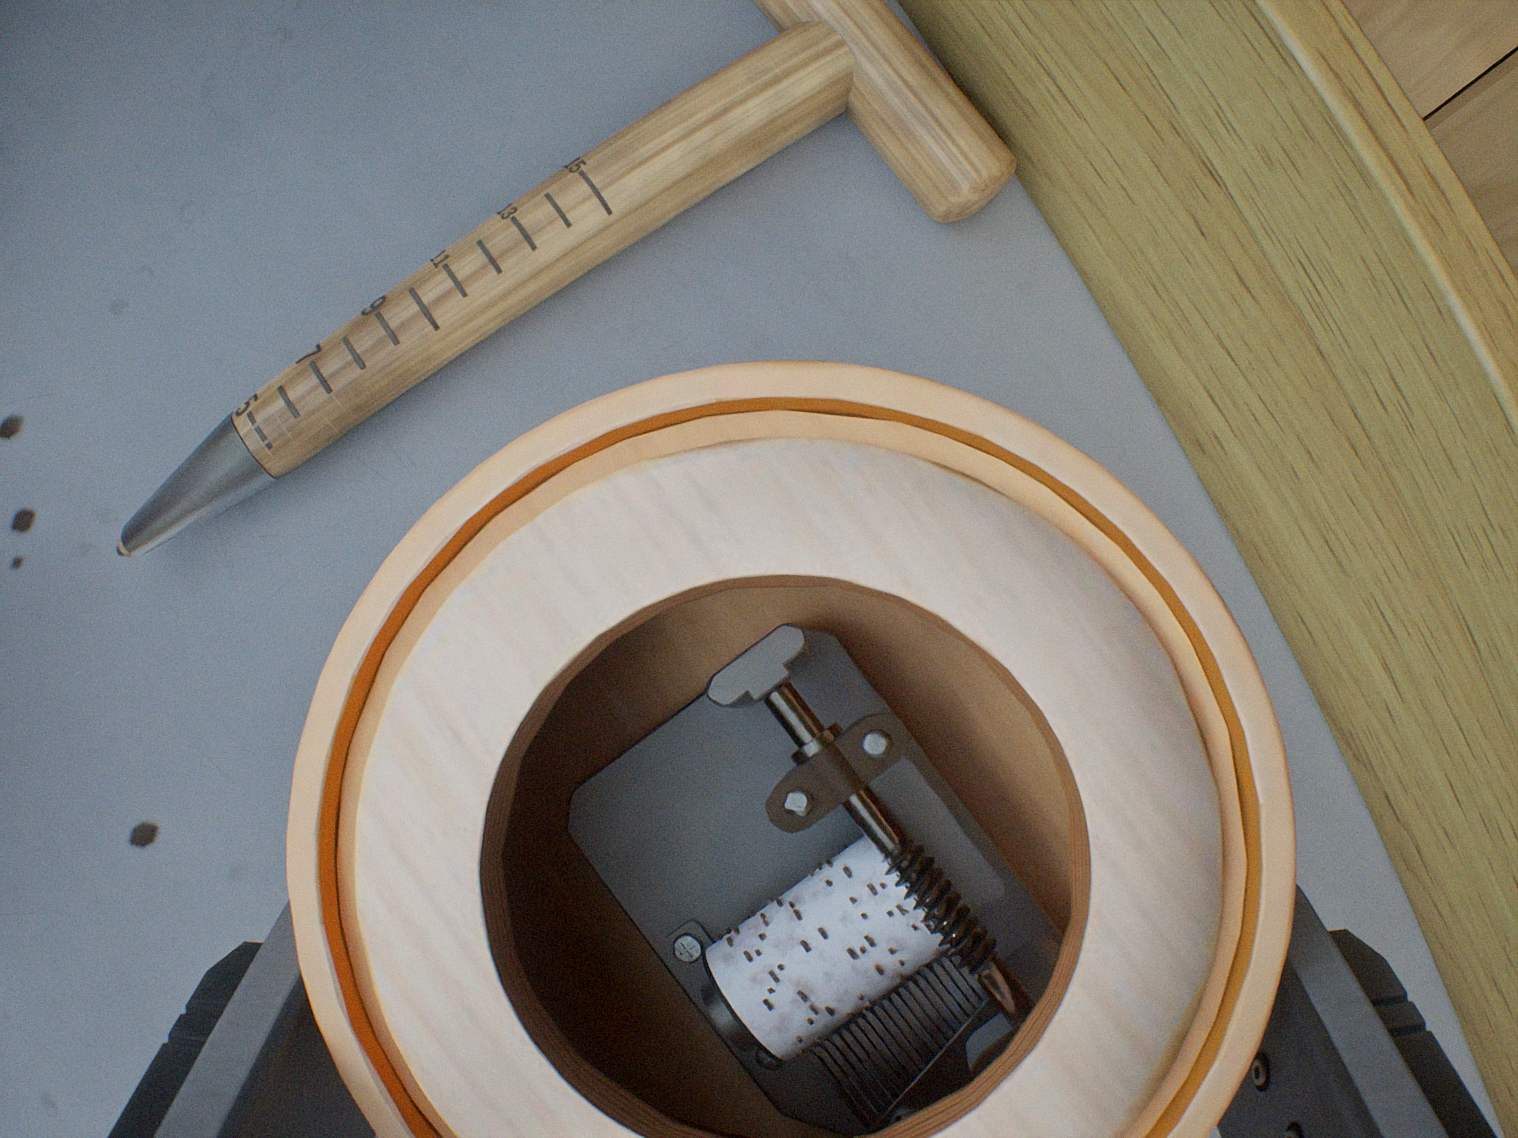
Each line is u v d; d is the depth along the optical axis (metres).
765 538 0.088
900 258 0.318
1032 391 0.316
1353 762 0.303
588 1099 0.083
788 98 0.295
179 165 0.312
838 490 0.089
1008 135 0.311
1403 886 0.304
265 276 0.310
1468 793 0.250
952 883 0.101
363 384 0.285
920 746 0.123
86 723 0.295
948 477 0.088
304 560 0.302
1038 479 0.091
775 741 0.117
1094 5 0.237
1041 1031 0.082
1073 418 0.316
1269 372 0.253
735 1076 0.119
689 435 0.094
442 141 0.316
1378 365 0.213
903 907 0.098
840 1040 0.102
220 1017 0.084
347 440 0.306
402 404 0.308
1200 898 0.082
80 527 0.300
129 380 0.305
